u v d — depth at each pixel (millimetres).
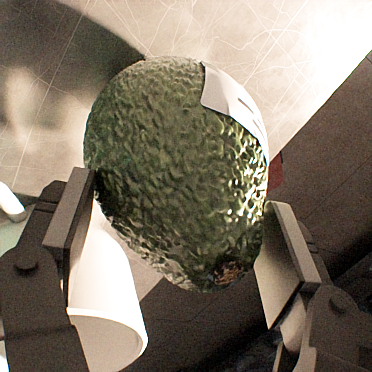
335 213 1877
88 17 130
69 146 169
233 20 146
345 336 76
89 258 153
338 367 63
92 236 164
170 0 134
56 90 148
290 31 156
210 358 3005
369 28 163
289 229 106
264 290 110
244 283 2159
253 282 2181
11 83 140
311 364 65
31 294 67
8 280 68
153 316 2167
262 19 148
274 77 171
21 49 132
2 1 117
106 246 167
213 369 2696
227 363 2601
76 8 127
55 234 83
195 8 139
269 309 104
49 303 66
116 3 130
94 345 195
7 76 137
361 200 1858
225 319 2475
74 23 131
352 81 1276
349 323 79
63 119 158
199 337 2593
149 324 2233
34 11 123
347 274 2046
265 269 112
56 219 87
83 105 156
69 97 152
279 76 171
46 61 138
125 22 136
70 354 54
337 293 85
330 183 1678
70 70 143
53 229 84
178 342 2563
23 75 139
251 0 141
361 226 2058
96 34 136
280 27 153
